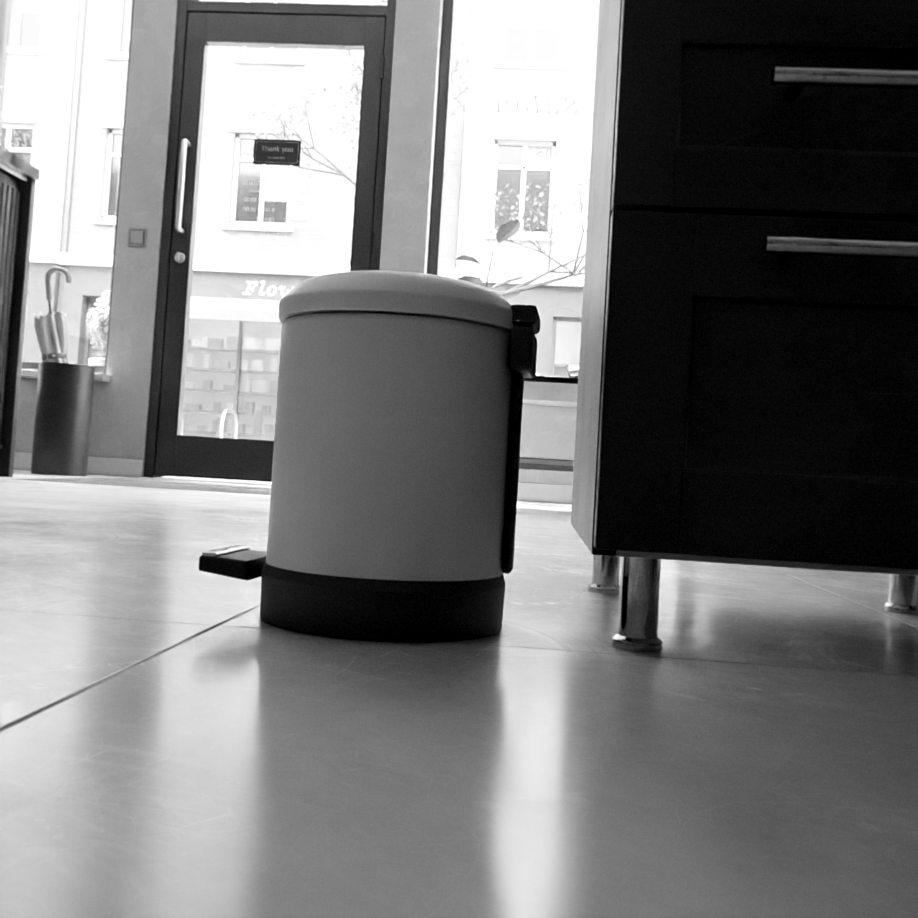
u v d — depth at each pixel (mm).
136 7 4672
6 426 3496
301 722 492
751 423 715
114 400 4586
